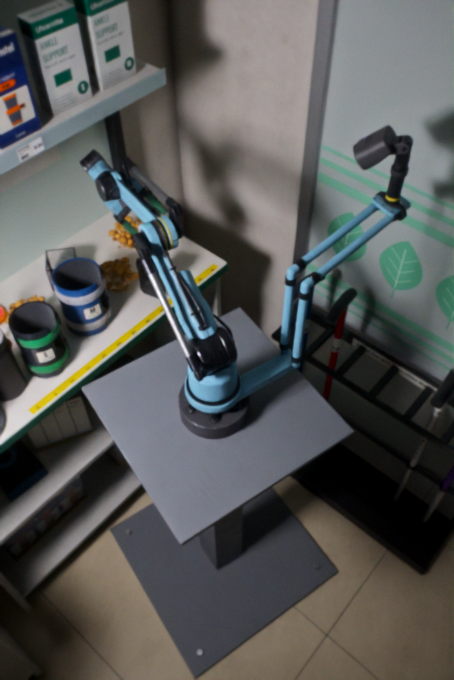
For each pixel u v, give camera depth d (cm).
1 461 173.1
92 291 144.6
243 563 203.0
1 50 107.5
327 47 133.4
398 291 166.0
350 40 130.5
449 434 163.2
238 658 186.3
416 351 175.7
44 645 188.3
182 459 130.0
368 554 206.5
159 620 193.0
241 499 124.4
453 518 203.8
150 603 196.2
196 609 193.9
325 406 138.5
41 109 127.1
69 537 198.4
